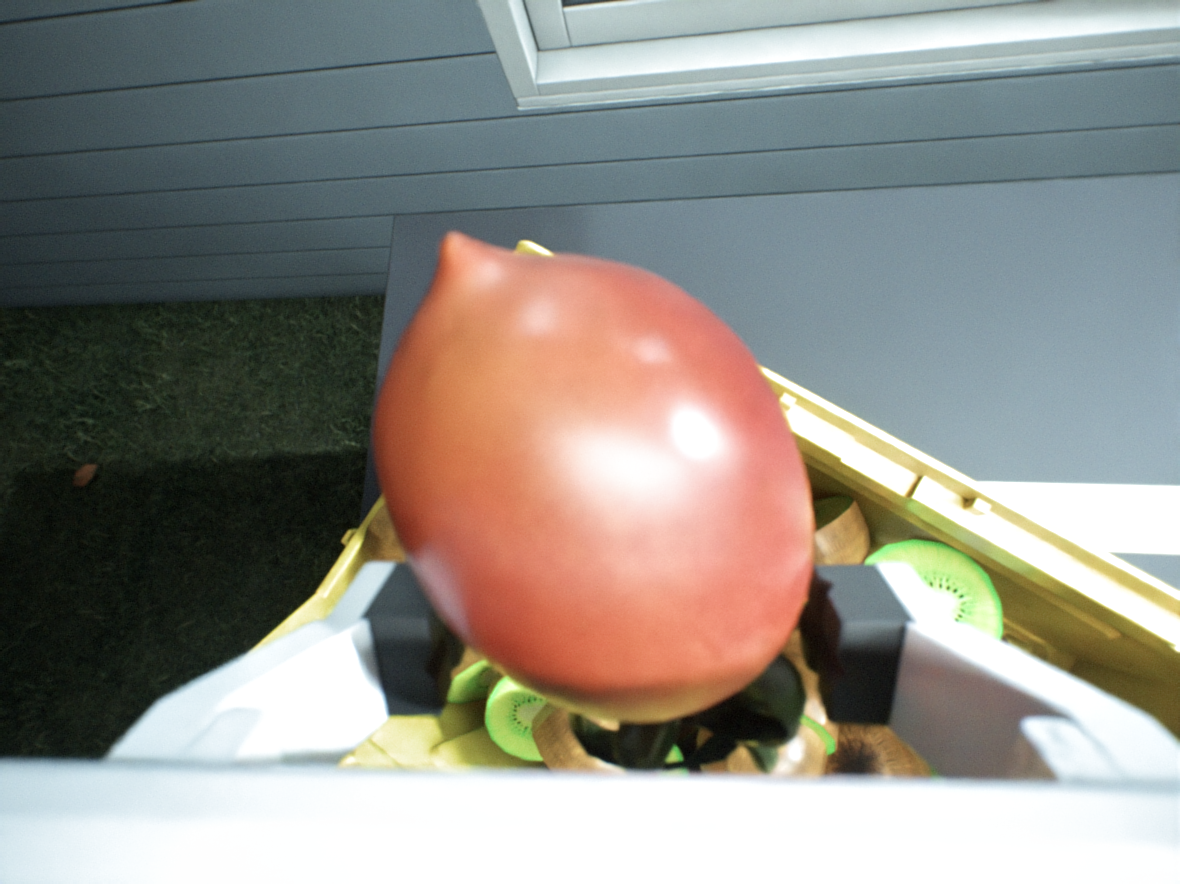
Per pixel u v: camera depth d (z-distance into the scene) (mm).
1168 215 368
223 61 716
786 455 70
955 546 248
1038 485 350
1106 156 820
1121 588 187
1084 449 351
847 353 382
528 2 671
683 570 62
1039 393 360
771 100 743
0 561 1376
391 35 671
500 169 897
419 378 65
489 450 60
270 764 66
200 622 1272
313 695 78
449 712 314
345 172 918
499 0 623
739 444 64
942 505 199
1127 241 369
